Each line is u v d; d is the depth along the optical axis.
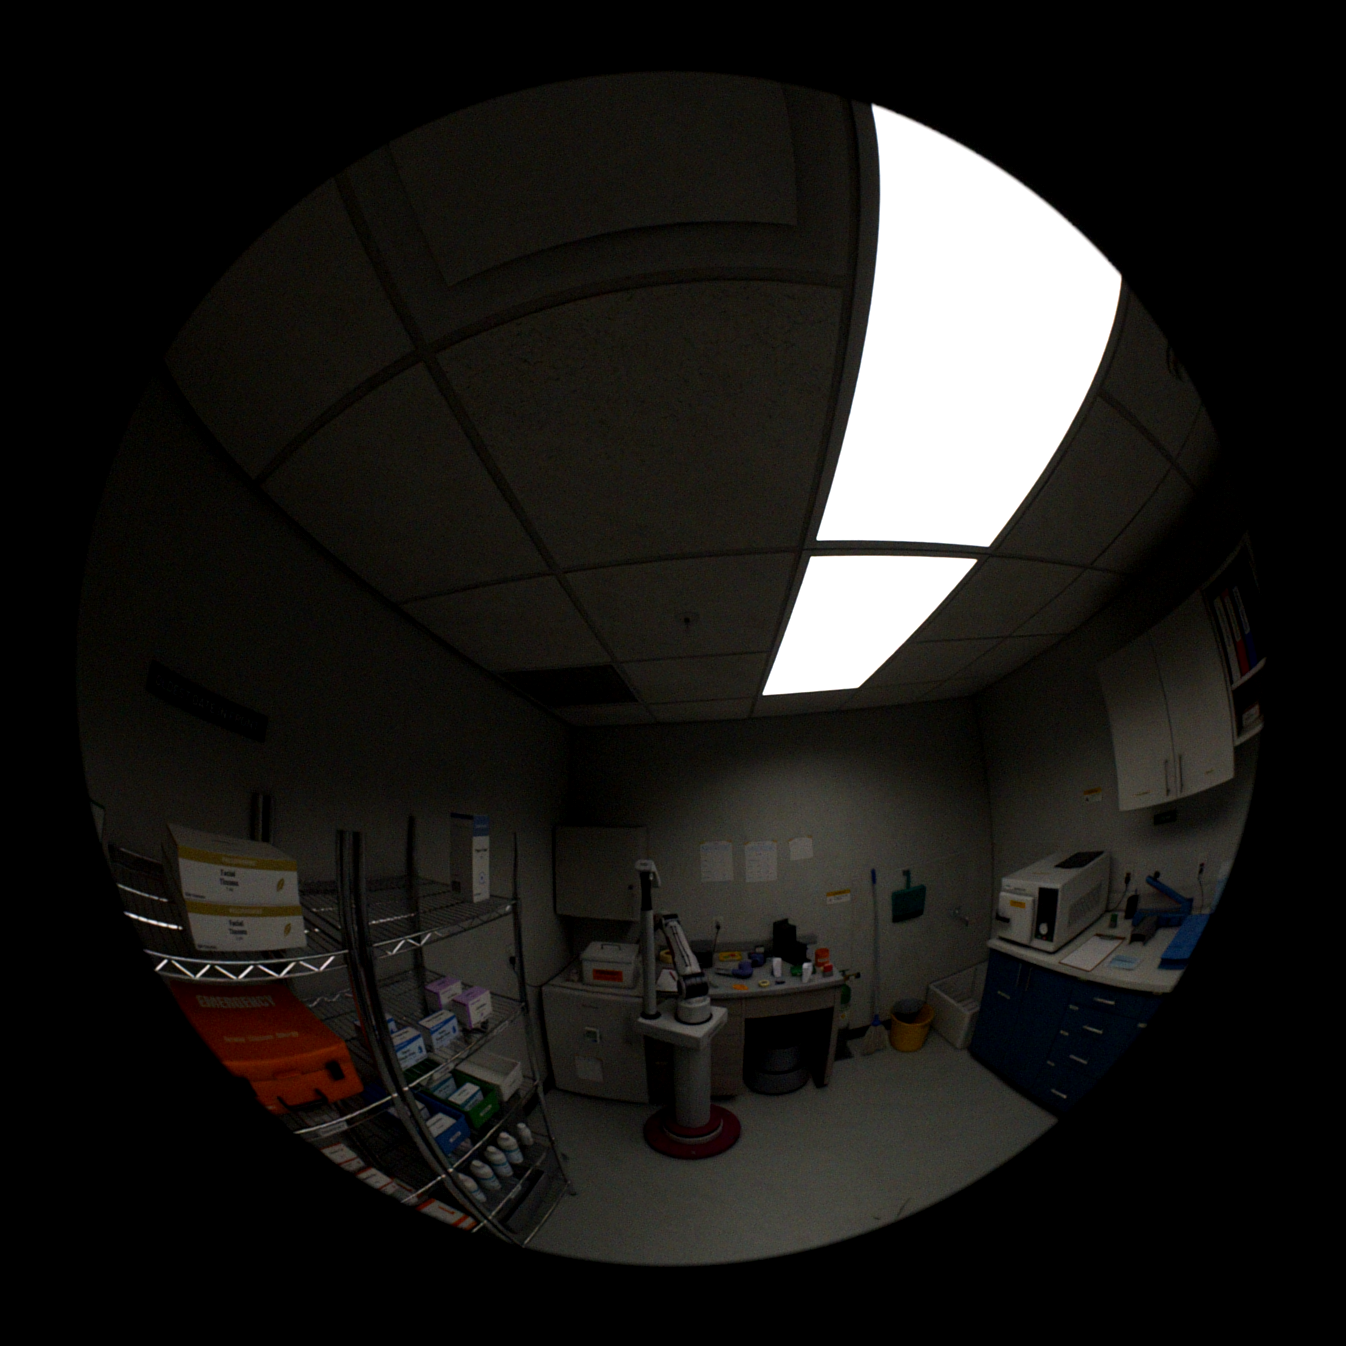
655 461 0.589
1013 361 0.267
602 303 0.315
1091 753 0.999
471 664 1.415
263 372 0.186
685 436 0.540
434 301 0.257
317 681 0.667
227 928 0.115
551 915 1.798
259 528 0.443
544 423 0.494
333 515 0.567
